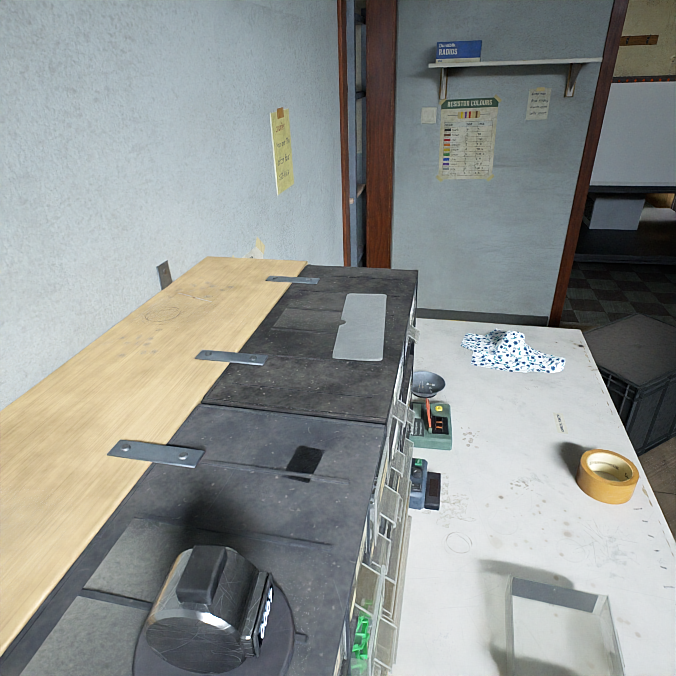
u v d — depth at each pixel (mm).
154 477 318
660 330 2189
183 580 192
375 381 408
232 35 729
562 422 1143
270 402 387
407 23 2529
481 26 2468
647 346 2070
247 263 670
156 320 522
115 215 506
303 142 1112
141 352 463
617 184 3355
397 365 429
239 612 196
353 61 2314
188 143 633
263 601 205
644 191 3352
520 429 1127
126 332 500
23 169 394
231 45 729
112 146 493
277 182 959
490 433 1118
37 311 418
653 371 1903
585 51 2426
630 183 3336
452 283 3155
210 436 353
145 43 532
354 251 2771
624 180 3329
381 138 2601
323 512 289
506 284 3082
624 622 733
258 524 283
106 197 491
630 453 1048
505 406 1204
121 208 515
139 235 548
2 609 242
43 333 427
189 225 652
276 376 420
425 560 835
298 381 412
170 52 578
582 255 3637
